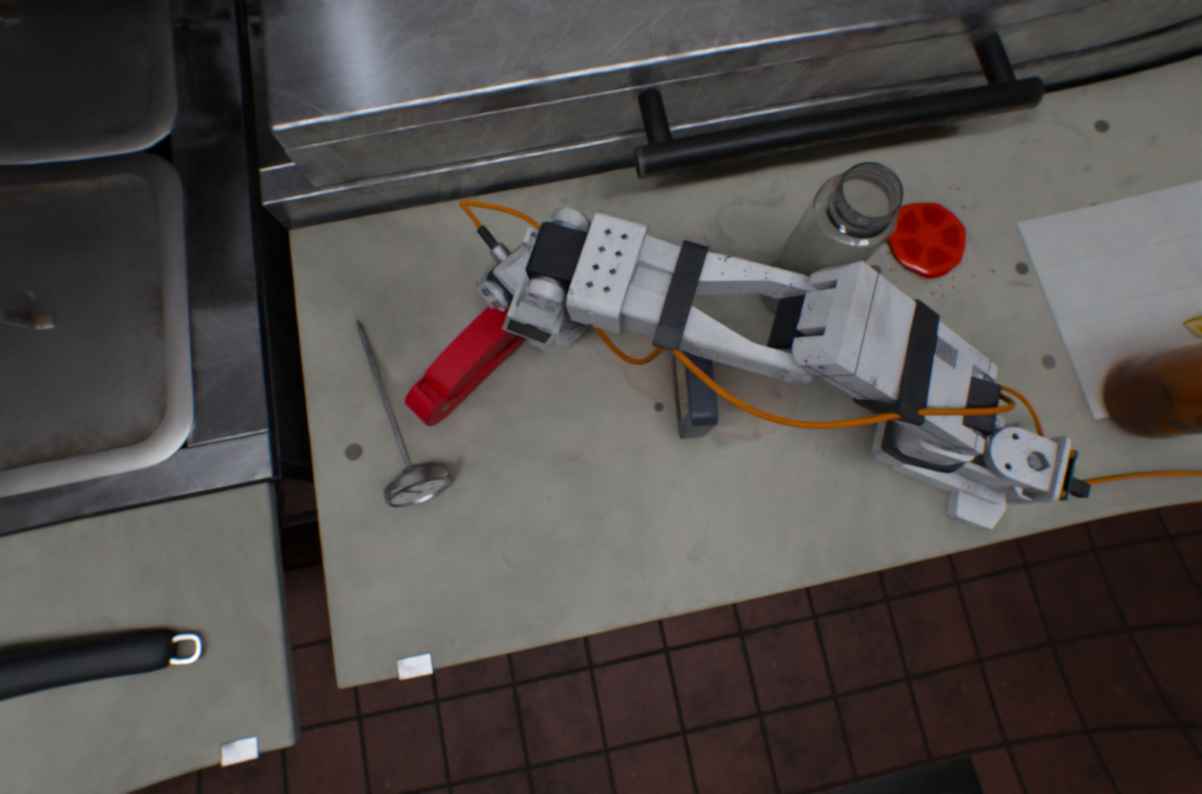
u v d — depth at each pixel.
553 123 0.486
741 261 0.344
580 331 0.421
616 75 0.449
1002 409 0.339
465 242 0.534
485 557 0.477
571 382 0.508
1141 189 0.550
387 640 0.464
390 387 0.506
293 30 0.449
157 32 0.571
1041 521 0.486
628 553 0.479
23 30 0.573
